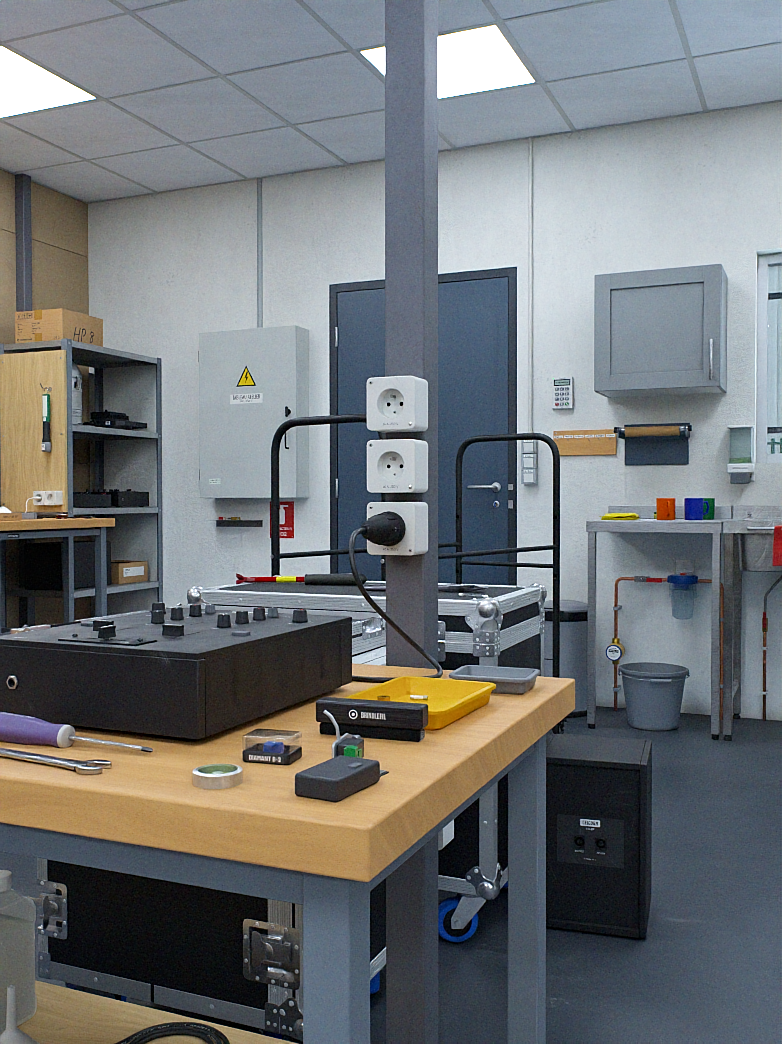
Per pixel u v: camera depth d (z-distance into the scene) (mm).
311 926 762
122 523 5926
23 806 832
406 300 1408
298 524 5461
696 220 4610
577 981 2075
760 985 2056
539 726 1131
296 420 3442
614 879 2286
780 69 4127
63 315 5147
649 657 4735
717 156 4568
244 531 5597
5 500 5217
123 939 1754
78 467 5917
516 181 4940
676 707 4318
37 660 1011
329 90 4333
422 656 1411
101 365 5947
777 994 2019
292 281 5444
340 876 718
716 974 2104
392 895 1436
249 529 5584
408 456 1360
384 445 1374
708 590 4624
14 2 3559
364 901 774
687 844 2896
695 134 4603
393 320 1417
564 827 2317
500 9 3619
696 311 4337
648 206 4693
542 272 4899
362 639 1966
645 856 2254
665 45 3907
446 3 3574
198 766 870
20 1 3552
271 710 1052
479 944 2248
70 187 5671
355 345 5308
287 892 775
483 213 5010
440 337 5119
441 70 4131
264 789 801
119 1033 1458
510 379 4974
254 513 5569
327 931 756
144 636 1046
